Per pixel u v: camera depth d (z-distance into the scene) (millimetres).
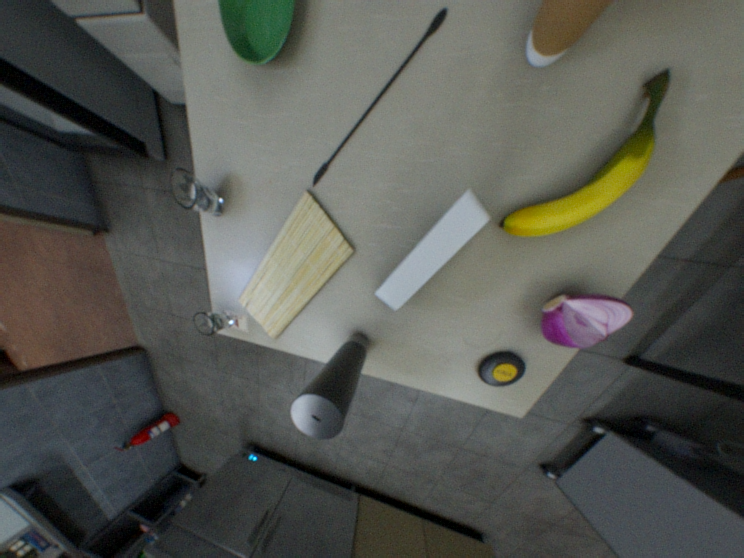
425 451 1318
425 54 209
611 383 876
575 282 249
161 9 586
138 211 1181
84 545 1673
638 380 845
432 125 228
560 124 203
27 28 592
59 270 1601
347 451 1528
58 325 1940
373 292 321
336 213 290
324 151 265
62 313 1837
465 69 206
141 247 1282
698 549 601
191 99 282
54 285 1699
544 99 200
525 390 317
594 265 238
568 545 1306
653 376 826
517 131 213
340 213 289
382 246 291
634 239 221
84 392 1409
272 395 1506
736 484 670
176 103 879
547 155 214
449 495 1420
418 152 240
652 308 744
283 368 1366
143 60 697
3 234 1611
